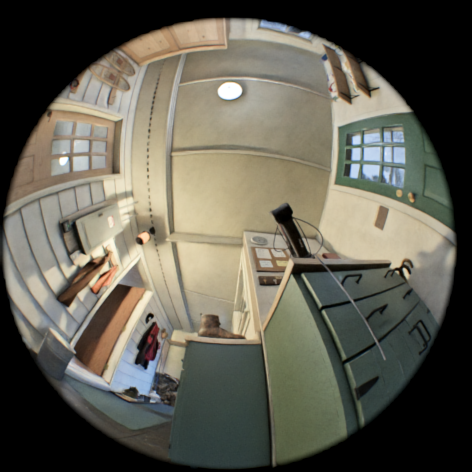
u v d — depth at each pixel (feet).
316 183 4.767
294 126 3.769
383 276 1.121
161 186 5.460
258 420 0.694
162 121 3.955
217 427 0.602
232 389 1.177
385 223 2.066
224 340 1.921
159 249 7.038
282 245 5.116
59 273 1.812
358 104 1.406
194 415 0.744
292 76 2.327
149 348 5.970
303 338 0.897
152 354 5.757
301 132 3.841
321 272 1.288
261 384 1.234
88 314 2.724
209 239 6.181
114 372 2.805
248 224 6.063
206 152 4.730
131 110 3.145
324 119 3.240
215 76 2.815
